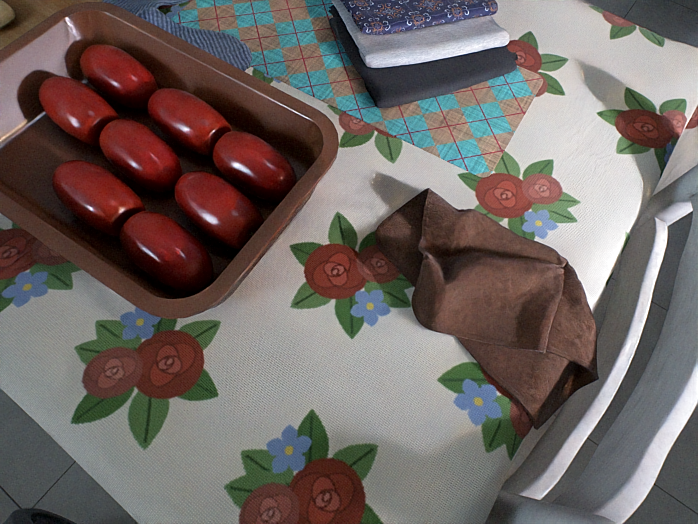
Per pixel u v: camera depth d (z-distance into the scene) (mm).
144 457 305
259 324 353
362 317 358
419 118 451
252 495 300
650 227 480
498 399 330
